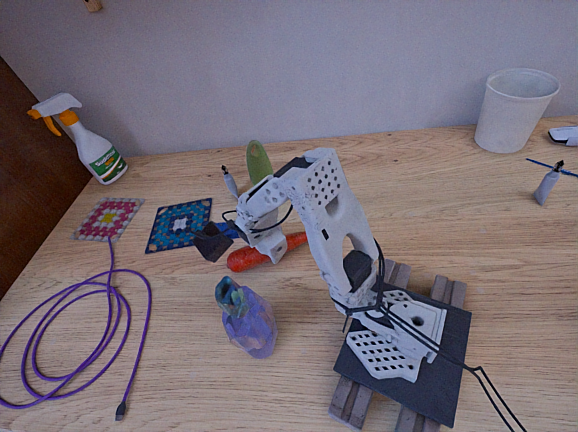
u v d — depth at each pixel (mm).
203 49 624
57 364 465
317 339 431
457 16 552
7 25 606
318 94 685
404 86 659
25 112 703
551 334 387
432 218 539
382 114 714
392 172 632
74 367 458
